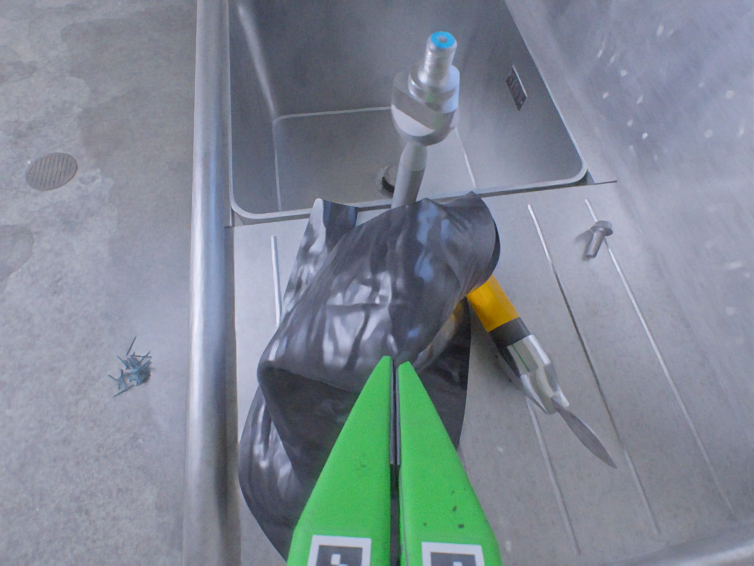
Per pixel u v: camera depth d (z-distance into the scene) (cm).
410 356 17.9
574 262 43.9
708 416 37.8
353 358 19.7
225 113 49.0
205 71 49.3
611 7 46.2
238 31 63.6
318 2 66.9
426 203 23.0
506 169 71.0
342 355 20.1
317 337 21.3
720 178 36.3
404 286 20.0
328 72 81.1
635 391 38.3
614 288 42.9
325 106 90.0
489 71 72.3
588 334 40.4
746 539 32.4
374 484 11.6
